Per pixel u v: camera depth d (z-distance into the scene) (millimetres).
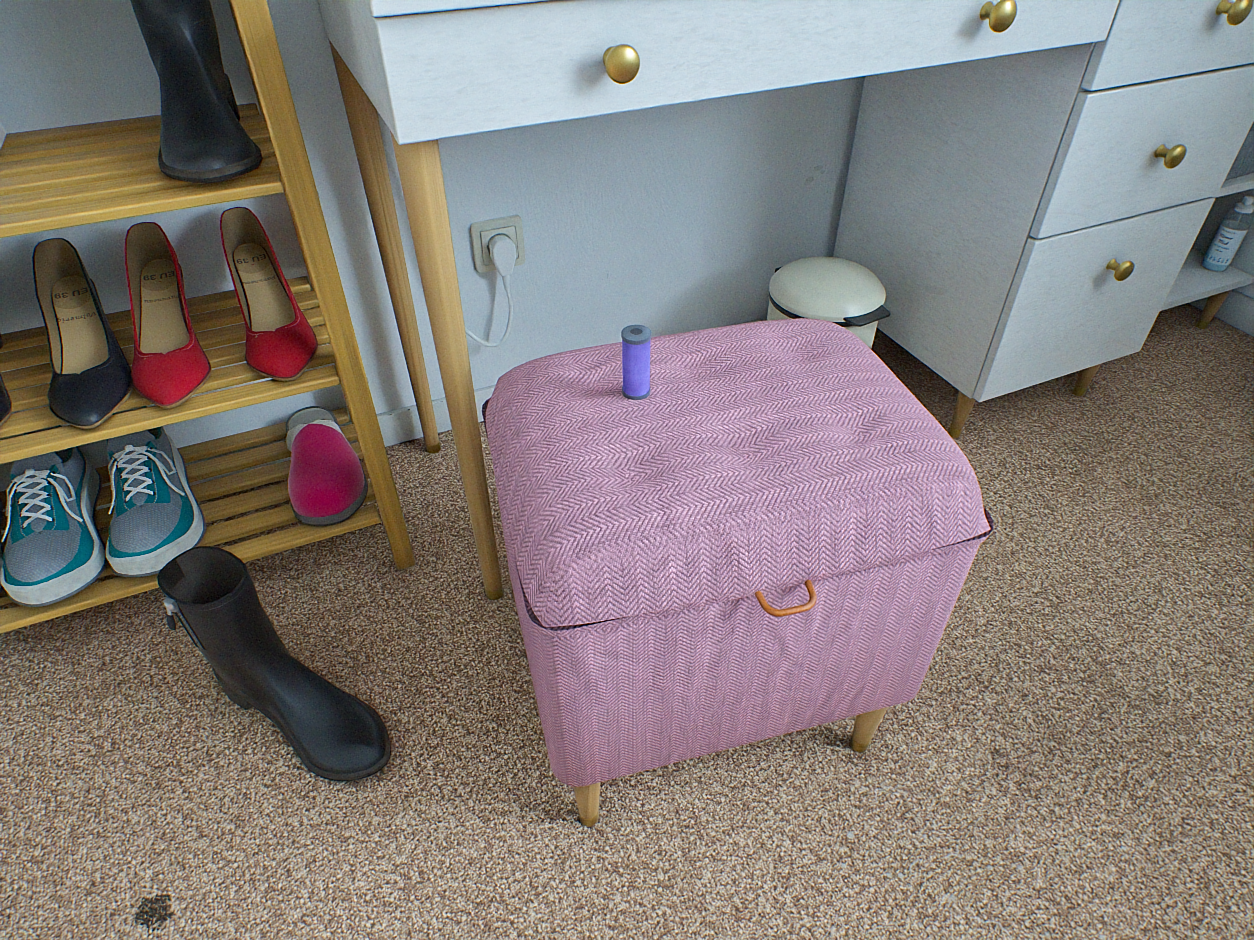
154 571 987
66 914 812
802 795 905
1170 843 863
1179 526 1224
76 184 796
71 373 915
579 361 755
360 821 883
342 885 833
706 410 693
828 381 723
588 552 592
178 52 813
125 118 947
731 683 718
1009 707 989
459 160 1139
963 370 1283
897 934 797
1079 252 1146
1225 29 997
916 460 651
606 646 632
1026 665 1035
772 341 781
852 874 840
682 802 899
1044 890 828
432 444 1345
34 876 840
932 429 687
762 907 816
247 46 702
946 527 659
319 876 839
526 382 739
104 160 835
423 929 801
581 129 1186
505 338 1302
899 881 835
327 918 809
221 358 964
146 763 935
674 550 599
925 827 877
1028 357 1254
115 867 847
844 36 785
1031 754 942
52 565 951
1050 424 1414
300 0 948
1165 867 845
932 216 1252
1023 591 1128
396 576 1151
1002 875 839
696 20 714
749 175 1357
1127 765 931
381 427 1342
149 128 917
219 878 838
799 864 848
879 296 1253
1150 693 1003
